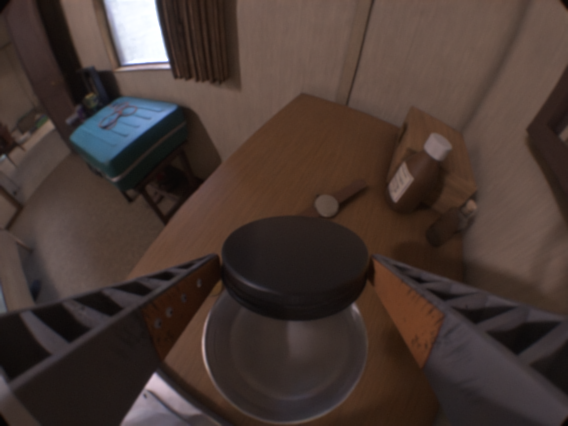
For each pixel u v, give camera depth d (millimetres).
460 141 325
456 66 302
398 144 368
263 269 77
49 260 917
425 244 283
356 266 79
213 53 532
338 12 342
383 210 315
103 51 700
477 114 335
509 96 208
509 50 180
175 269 71
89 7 426
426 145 227
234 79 638
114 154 581
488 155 278
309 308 68
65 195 1272
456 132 348
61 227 1090
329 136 417
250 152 371
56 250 976
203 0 361
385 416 148
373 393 167
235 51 542
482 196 277
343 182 343
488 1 134
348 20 350
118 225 1169
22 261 833
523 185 171
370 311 226
